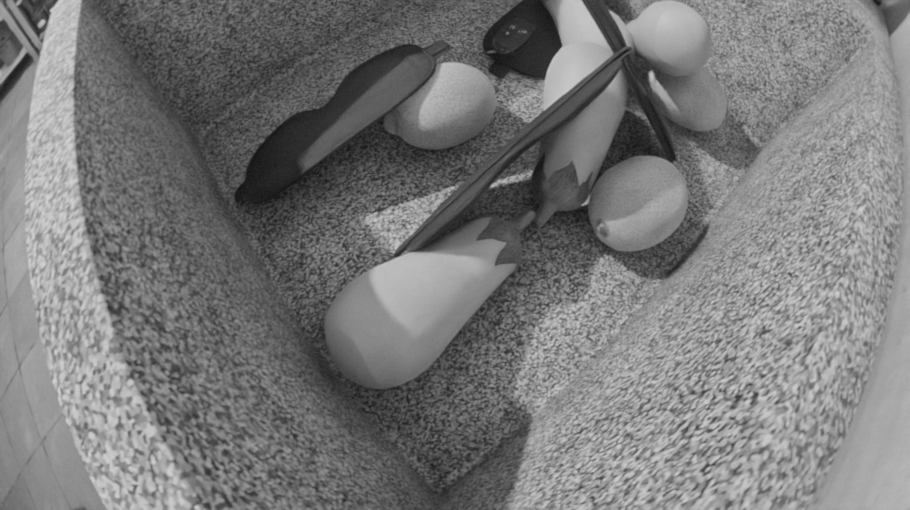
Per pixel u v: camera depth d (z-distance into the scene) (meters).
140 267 0.103
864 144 0.121
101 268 0.078
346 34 0.402
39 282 0.070
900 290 0.086
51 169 0.082
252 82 0.362
